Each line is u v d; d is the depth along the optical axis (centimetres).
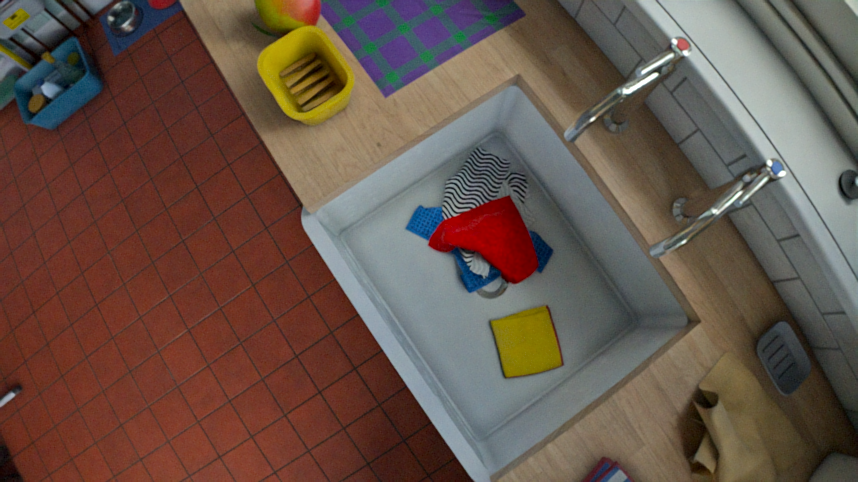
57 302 165.2
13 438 155.7
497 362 98.4
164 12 185.8
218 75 180.2
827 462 66.7
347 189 80.8
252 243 168.5
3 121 179.2
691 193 77.0
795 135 58.8
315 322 163.7
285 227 169.5
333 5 83.4
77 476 153.6
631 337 93.0
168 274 166.9
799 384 68.8
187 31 184.1
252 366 161.2
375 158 78.3
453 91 80.2
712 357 72.3
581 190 87.6
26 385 159.5
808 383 71.1
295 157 78.5
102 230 169.9
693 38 61.3
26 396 158.7
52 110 167.6
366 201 94.1
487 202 101.2
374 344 162.3
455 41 81.8
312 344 162.6
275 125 79.5
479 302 100.5
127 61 182.4
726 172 70.3
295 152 78.6
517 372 97.0
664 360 72.3
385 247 102.6
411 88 80.4
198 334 163.2
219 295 165.4
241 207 170.8
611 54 79.3
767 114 59.3
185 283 166.3
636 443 70.2
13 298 165.5
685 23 61.7
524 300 100.5
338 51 74.1
